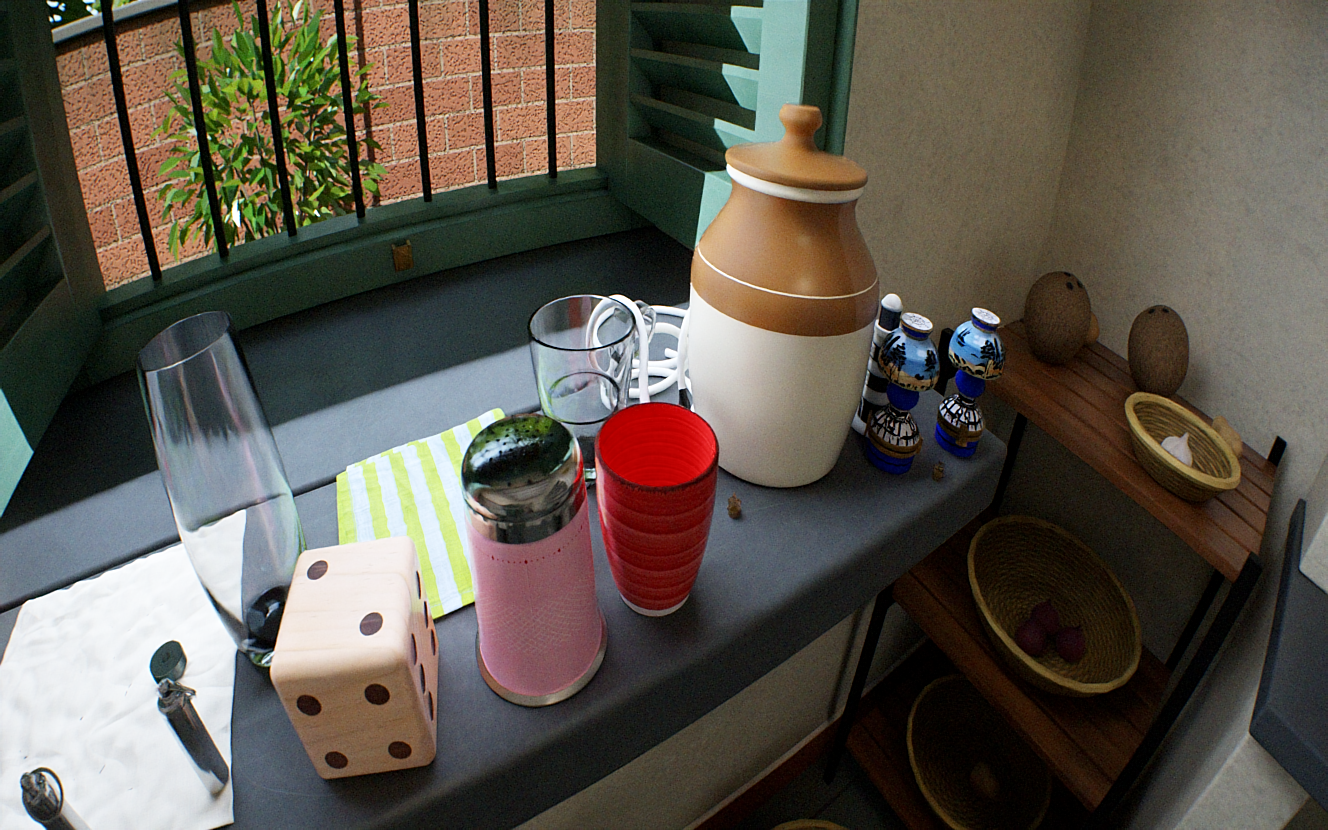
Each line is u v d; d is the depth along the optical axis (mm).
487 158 779
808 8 425
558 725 292
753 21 490
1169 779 708
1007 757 1165
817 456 427
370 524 380
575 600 288
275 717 270
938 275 822
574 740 296
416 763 258
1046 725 799
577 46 4171
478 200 762
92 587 302
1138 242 842
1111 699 824
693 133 639
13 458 294
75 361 416
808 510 425
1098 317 943
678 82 648
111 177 2627
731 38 547
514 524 253
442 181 4028
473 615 338
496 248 765
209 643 295
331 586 249
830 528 412
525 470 257
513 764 278
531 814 303
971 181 781
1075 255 960
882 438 453
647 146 695
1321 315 577
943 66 653
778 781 1230
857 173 371
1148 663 872
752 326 379
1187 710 871
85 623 284
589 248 810
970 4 636
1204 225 727
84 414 464
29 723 222
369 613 241
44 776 161
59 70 2177
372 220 696
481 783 270
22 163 341
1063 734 784
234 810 228
